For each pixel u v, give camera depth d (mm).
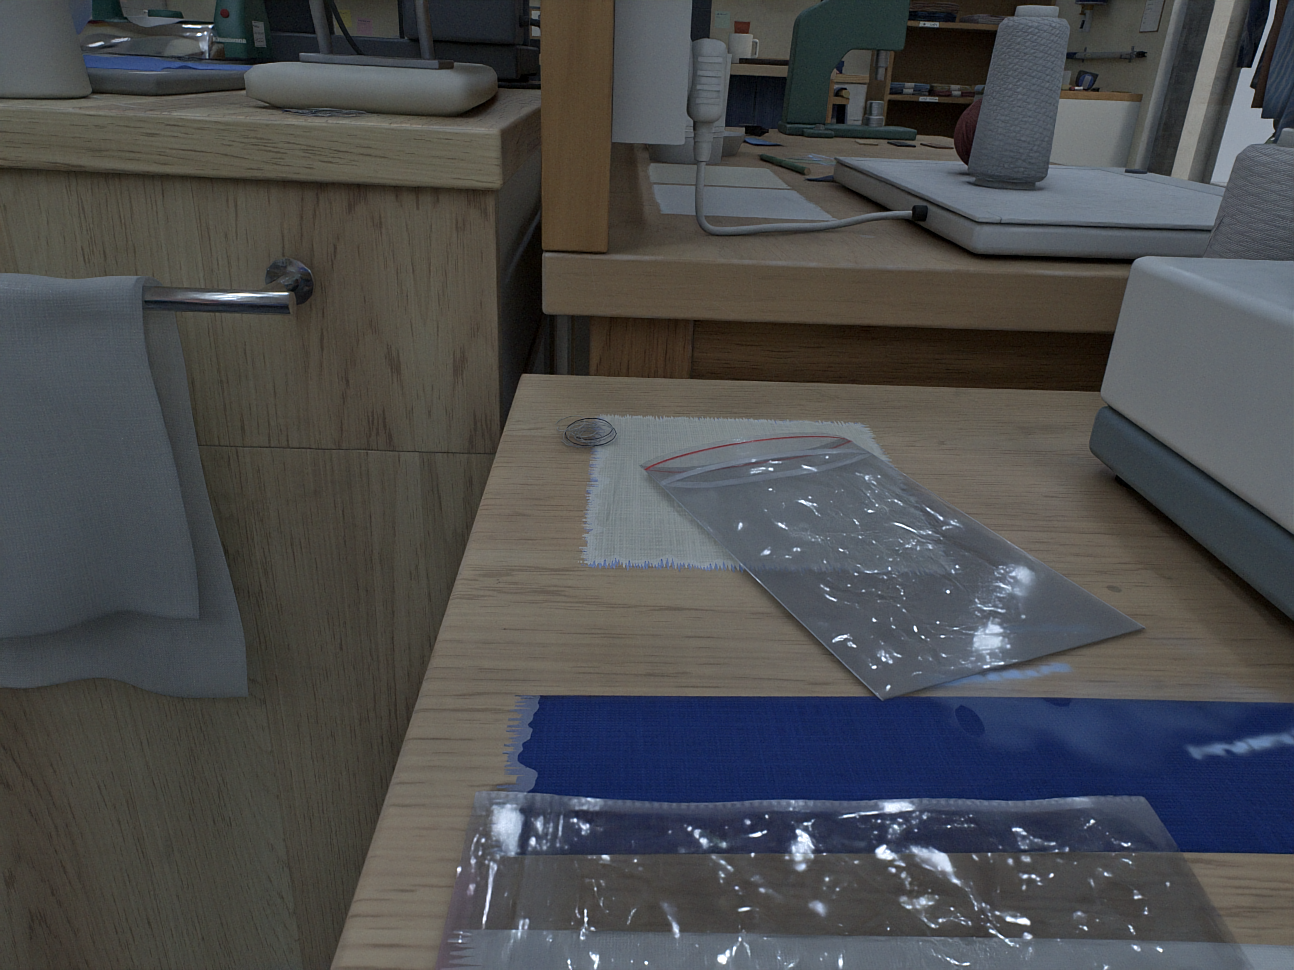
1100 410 406
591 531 338
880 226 642
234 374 535
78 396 461
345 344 530
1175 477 349
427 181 488
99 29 990
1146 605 310
